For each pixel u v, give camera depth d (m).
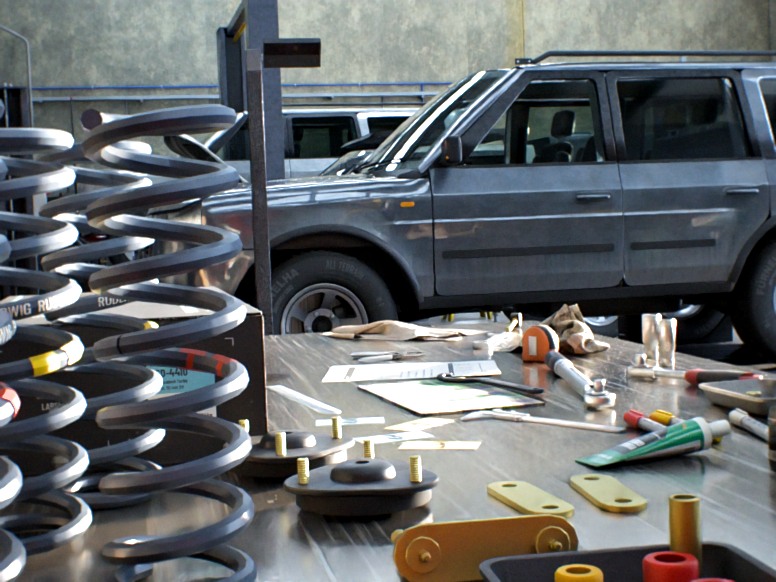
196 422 0.895
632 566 0.809
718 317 8.522
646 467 1.213
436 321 13.439
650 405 1.605
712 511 1.024
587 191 6.527
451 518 1.036
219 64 16.013
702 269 6.719
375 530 1.005
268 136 12.810
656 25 20.554
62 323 1.175
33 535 1.034
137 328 1.188
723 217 6.722
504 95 6.564
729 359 8.414
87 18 18.397
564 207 6.502
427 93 19.491
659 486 1.126
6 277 1.027
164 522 1.062
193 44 18.779
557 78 6.662
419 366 2.140
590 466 1.228
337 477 1.072
